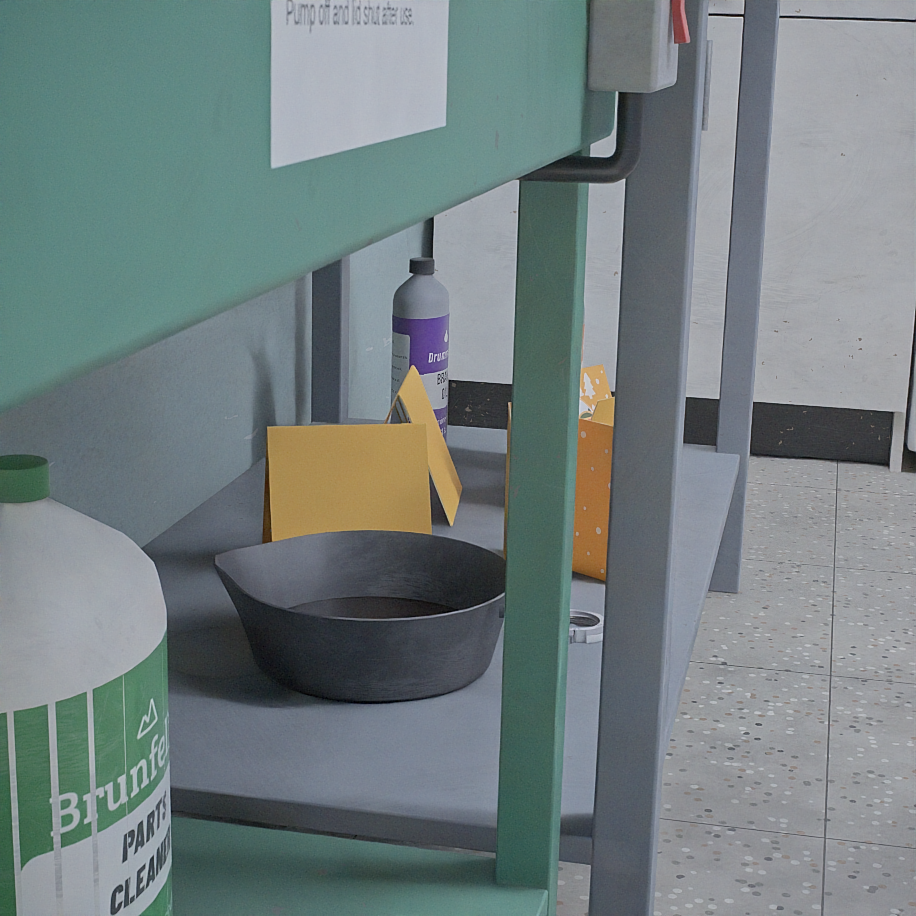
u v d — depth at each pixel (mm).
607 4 812
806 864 1459
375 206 464
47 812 758
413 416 1767
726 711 1780
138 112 303
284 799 1152
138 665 795
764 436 2836
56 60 270
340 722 1279
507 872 1028
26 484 784
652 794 1089
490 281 2803
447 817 1132
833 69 2605
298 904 1000
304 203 402
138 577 812
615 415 1035
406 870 1043
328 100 412
